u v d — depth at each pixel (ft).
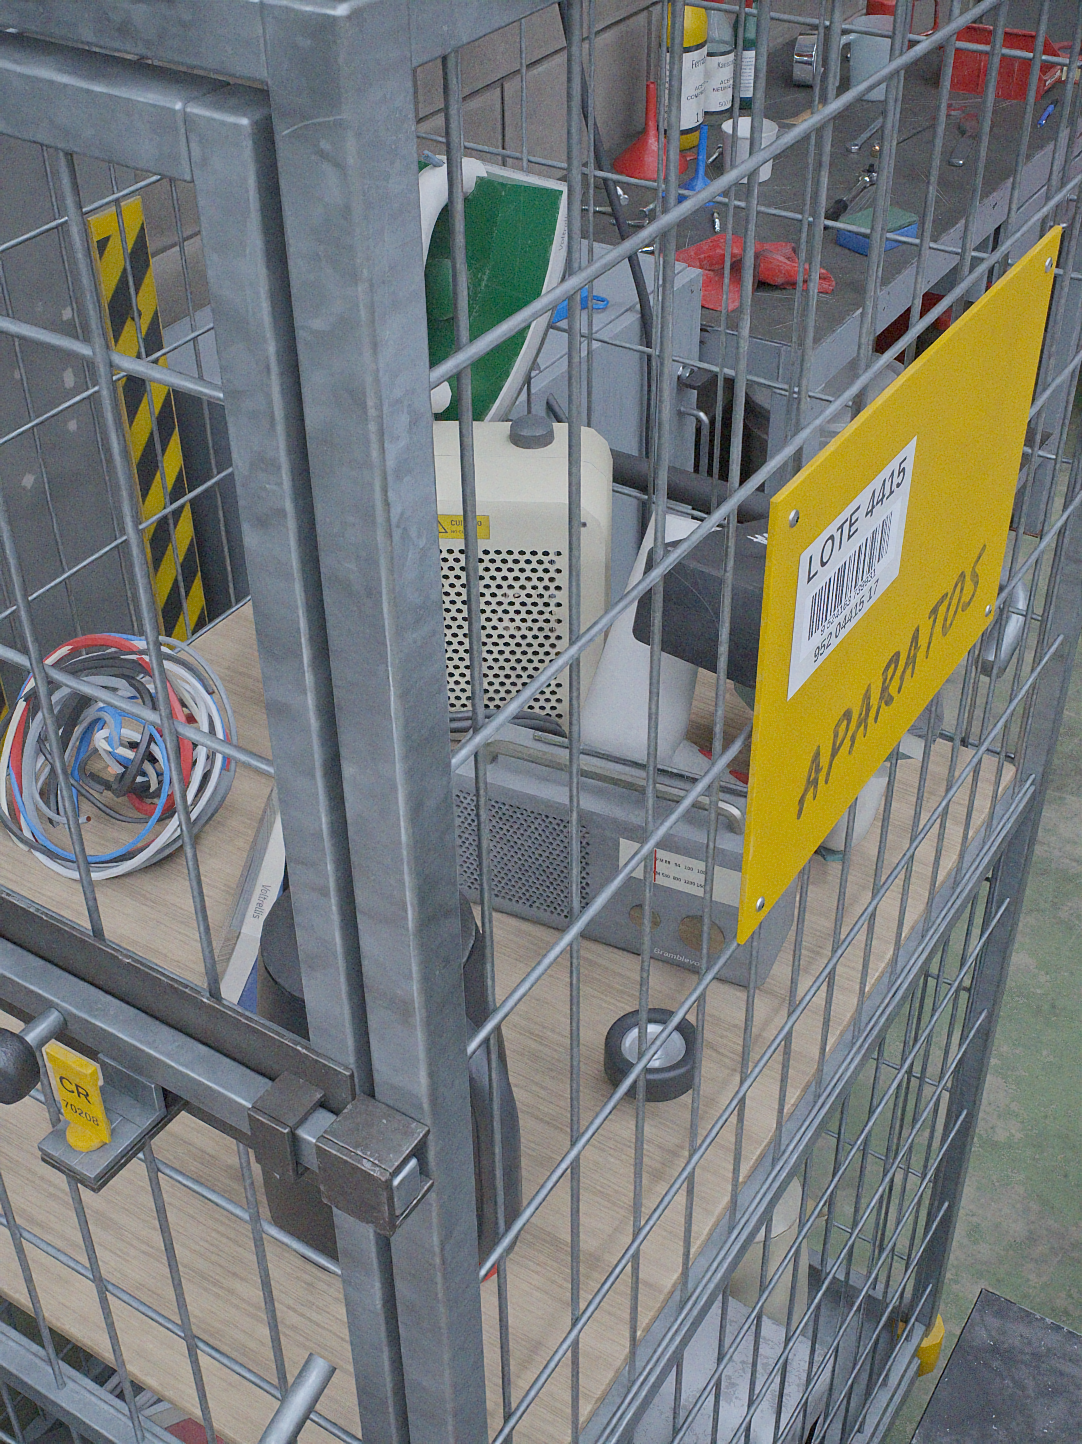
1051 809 9.003
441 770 1.707
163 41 1.343
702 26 8.336
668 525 4.057
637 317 6.456
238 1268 3.294
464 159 4.131
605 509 4.161
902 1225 4.889
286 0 1.254
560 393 6.149
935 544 2.898
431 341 4.323
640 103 8.952
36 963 2.192
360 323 1.376
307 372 1.436
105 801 4.378
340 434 1.453
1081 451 3.802
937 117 2.403
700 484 4.868
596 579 4.195
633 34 8.680
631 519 6.967
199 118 1.343
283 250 1.403
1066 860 8.695
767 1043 3.721
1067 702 9.724
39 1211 3.402
